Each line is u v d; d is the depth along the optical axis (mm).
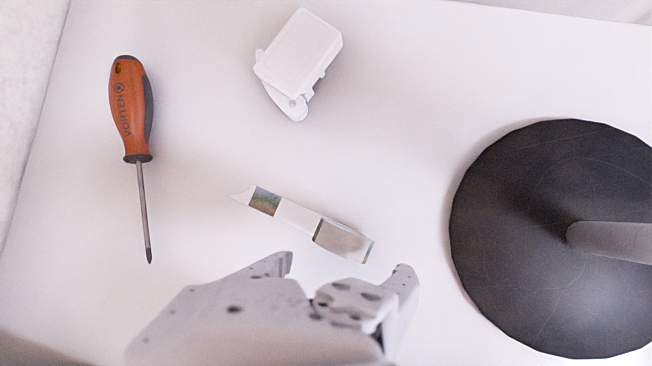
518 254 205
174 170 248
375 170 233
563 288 200
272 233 236
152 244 244
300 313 88
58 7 267
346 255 194
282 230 236
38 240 254
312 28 216
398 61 238
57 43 272
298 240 234
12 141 252
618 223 169
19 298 251
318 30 215
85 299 246
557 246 201
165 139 251
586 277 199
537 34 230
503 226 209
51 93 265
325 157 237
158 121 253
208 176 245
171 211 245
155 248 244
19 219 257
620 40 224
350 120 238
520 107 227
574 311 200
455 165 228
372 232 229
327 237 198
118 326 241
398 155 232
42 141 262
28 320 249
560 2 574
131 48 261
